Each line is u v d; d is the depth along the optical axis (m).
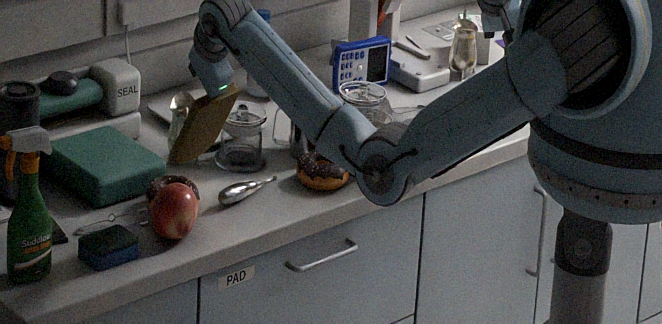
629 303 4.452
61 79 3.651
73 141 3.627
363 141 3.139
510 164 3.985
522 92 2.960
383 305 3.809
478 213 3.951
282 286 3.582
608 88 3.012
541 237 4.073
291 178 3.694
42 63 3.804
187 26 4.054
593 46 2.901
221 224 3.495
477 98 3.009
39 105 3.470
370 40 4.103
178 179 3.541
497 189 3.976
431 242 3.866
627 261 4.399
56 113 3.650
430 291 3.906
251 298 3.530
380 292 3.792
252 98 4.028
